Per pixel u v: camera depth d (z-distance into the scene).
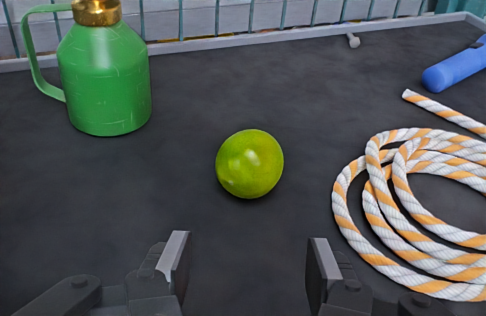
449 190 0.380
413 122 0.458
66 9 0.360
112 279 0.291
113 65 0.364
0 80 0.468
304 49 0.573
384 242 0.324
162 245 0.170
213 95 0.473
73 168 0.370
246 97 0.474
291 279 0.300
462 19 0.691
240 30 0.670
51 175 0.362
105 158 0.383
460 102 0.496
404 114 0.469
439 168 0.388
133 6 0.612
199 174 0.375
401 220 0.332
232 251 0.315
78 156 0.383
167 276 0.143
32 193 0.345
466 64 0.508
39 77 0.408
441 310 0.123
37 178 0.358
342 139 0.427
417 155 0.400
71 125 0.416
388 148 0.421
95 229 0.322
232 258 0.310
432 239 0.336
